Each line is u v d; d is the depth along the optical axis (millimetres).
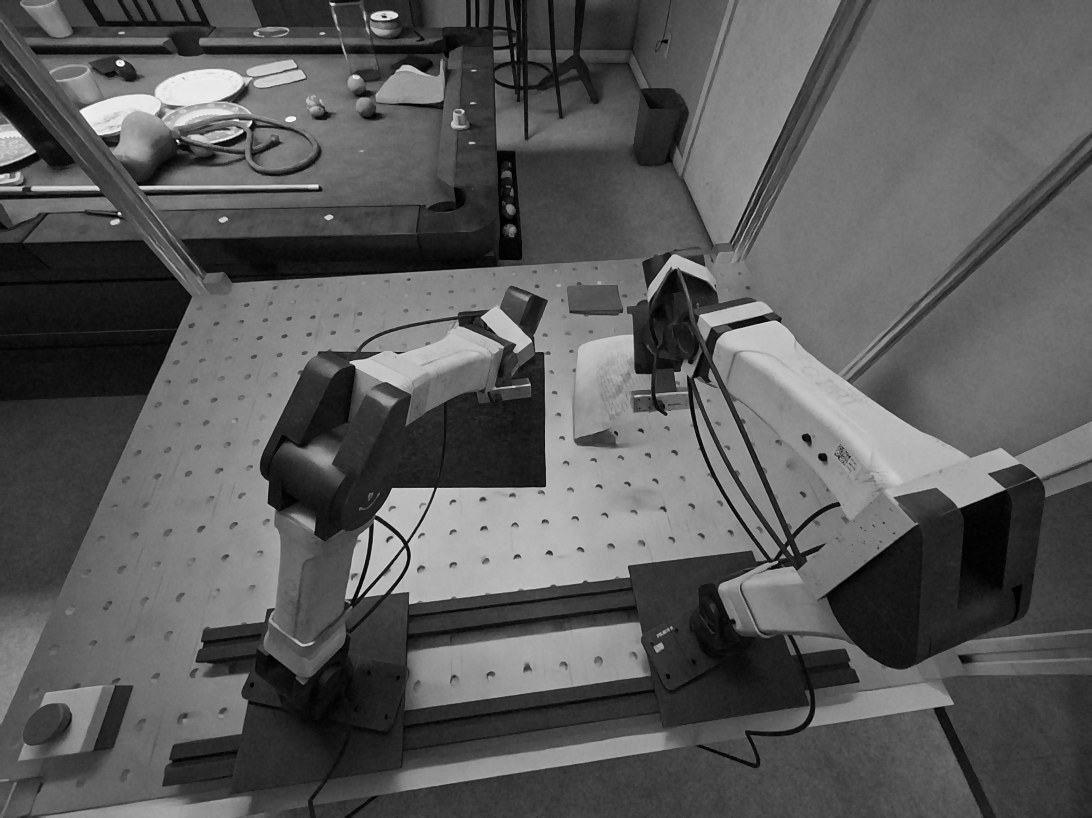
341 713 543
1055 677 1262
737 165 2020
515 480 773
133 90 1497
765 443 831
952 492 247
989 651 570
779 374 343
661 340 490
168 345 1313
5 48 615
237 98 1482
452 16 3258
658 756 1143
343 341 944
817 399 318
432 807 1079
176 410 841
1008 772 1142
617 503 759
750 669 588
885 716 1202
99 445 1594
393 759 528
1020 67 905
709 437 835
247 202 1093
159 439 806
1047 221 872
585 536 726
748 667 589
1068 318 846
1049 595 1385
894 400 1241
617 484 778
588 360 837
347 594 669
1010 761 1155
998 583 263
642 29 3238
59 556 1381
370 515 384
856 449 285
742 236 1047
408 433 820
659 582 646
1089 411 822
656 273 480
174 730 575
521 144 2830
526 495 763
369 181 1230
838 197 1414
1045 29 861
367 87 1550
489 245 1111
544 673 619
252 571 684
